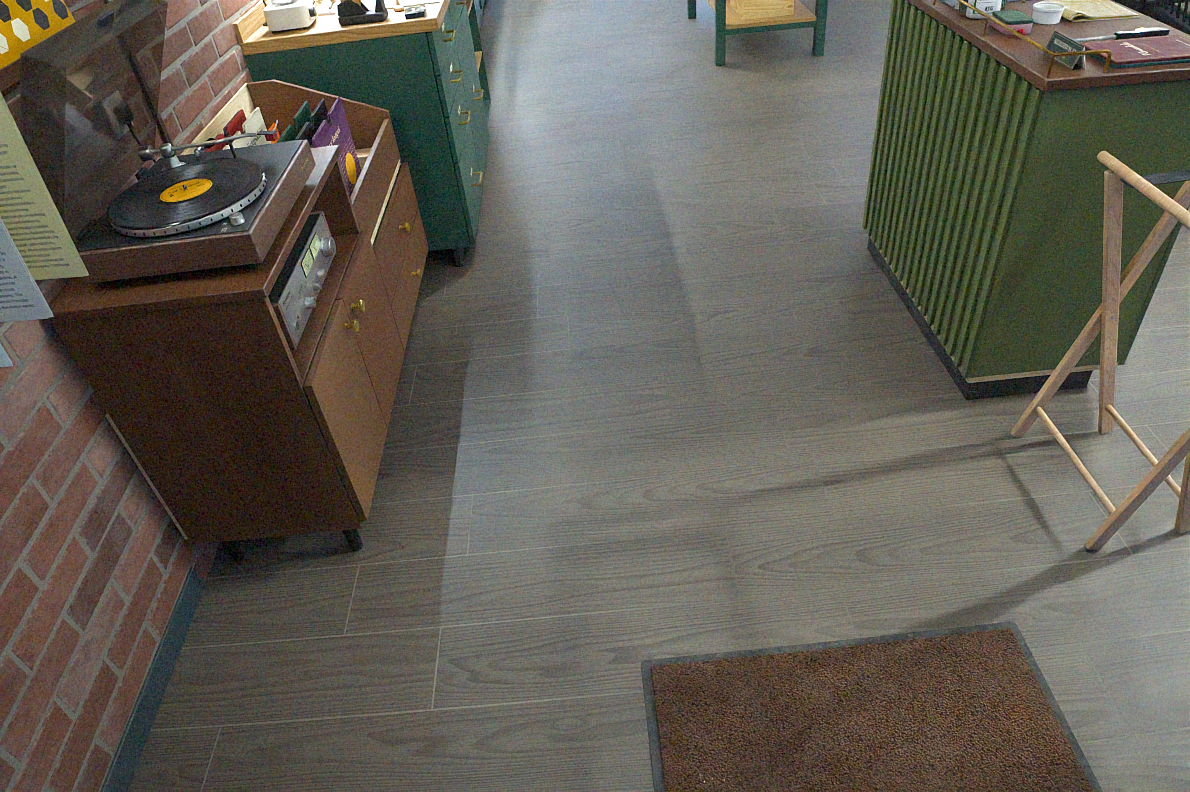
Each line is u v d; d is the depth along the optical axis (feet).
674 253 9.548
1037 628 5.248
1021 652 5.088
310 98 7.980
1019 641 5.179
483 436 7.307
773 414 7.164
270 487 5.653
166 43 6.437
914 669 5.080
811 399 7.272
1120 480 6.163
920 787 4.503
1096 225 5.879
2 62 4.272
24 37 4.479
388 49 8.033
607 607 5.734
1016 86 5.523
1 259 3.220
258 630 5.851
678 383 7.634
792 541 6.034
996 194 5.946
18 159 3.310
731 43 15.850
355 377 6.007
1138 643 5.077
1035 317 6.417
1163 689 4.816
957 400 7.072
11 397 4.348
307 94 7.952
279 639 5.773
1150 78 5.116
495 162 12.219
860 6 17.192
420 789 4.818
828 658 5.207
